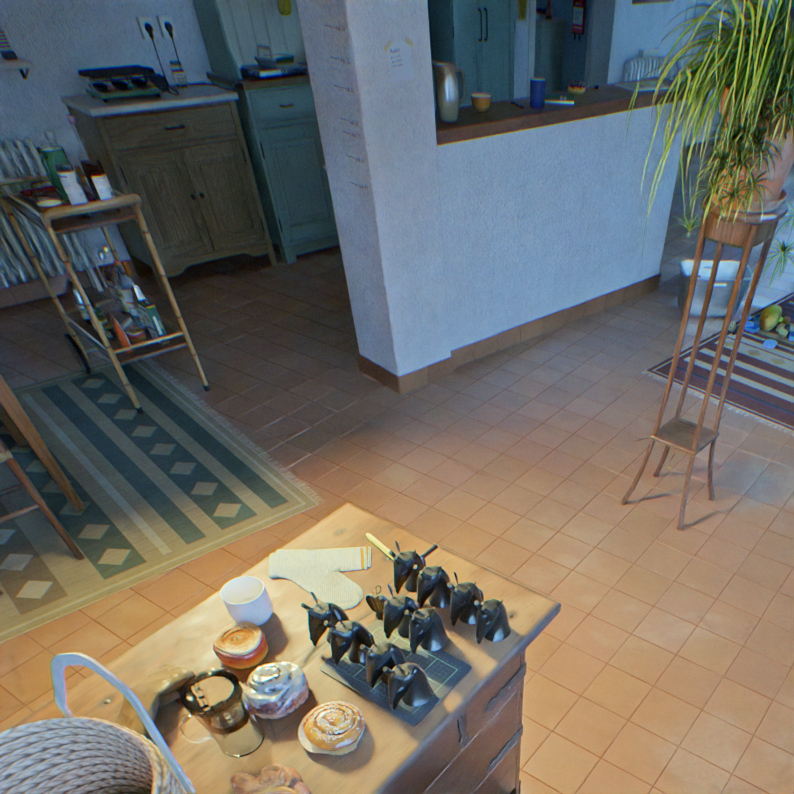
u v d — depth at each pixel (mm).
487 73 4571
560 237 3481
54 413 3102
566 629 2273
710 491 2744
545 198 3264
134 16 3512
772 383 3483
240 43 3864
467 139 2761
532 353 3651
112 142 3464
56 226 2550
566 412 3241
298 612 1165
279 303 4003
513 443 3043
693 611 2346
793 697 2099
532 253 3416
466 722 1200
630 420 3205
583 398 3336
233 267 4362
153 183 3690
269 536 2559
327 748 957
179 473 2813
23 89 3395
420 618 1034
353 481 2814
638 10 5535
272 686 987
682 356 3666
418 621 1026
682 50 1593
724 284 3850
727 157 1681
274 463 2885
